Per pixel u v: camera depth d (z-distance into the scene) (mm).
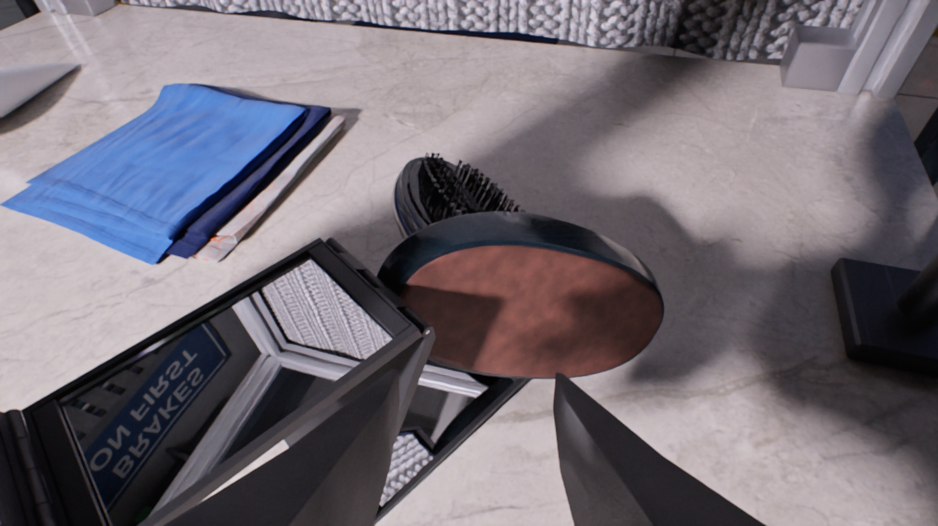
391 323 153
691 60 456
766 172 344
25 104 455
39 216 340
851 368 242
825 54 392
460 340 193
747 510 201
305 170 368
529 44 492
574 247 195
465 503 208
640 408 233
